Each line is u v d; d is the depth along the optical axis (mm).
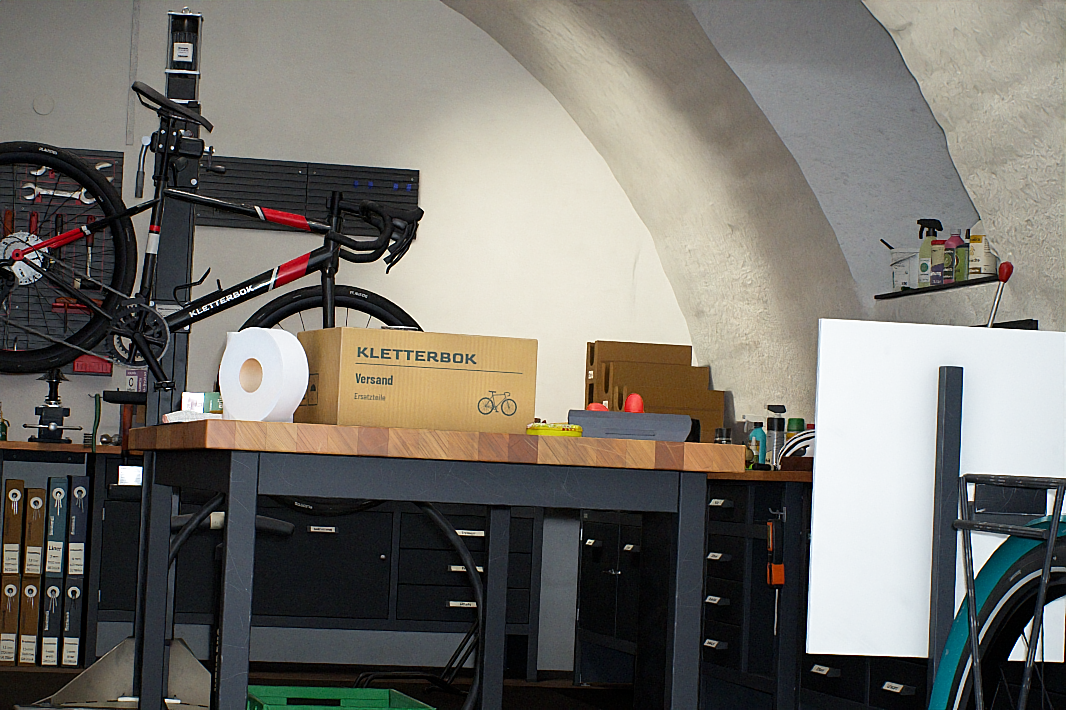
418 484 3752
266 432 3654
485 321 11190
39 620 10312
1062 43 7019
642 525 7751
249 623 3690
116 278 8143
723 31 9246
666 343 11352
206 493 8824
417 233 11143
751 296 10378
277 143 11031
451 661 9421
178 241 8724
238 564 3689
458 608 10427
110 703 8525
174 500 8700
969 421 3252
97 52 10888
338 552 10335
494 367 3853
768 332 10284
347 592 10337
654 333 11343
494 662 5094
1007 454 3258
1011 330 3265
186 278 8721
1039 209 7625
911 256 9052
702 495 3834
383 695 5019
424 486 3754
